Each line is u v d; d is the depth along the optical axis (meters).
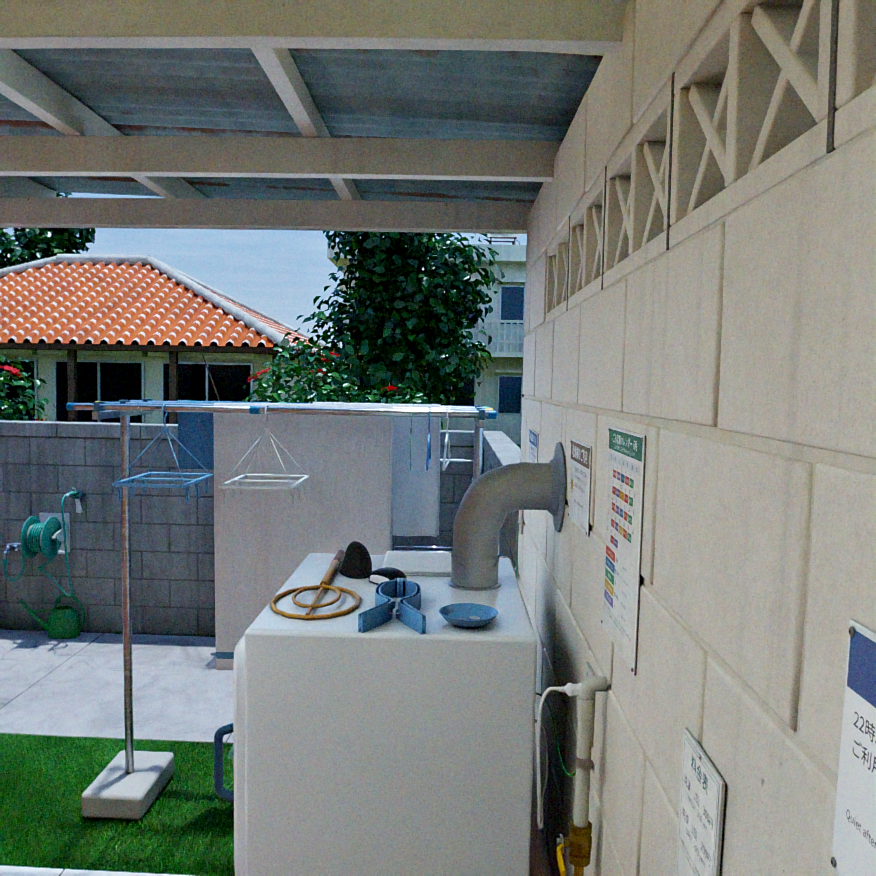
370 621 1.427
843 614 0.485
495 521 1.712
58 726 4.152
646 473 0.983
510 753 1.410
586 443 1.420
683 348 0.836
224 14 1.178
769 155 0.673
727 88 0.760
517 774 1.412
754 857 0.612
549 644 1.853
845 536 0.485
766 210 0.619
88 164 1.987
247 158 1.979
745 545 0.650
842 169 0.497
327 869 1.432
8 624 5.710
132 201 2.679
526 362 2.577
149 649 5.377
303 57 1.657
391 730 1.411
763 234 0.625
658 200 1.026
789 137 0.660
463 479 5.571
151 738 4.049
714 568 0.724
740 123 0.701
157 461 5.602
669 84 0.922
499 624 1.473
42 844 3.096
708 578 0.740
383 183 2.663
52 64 1.750
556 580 1.762
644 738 0.959
